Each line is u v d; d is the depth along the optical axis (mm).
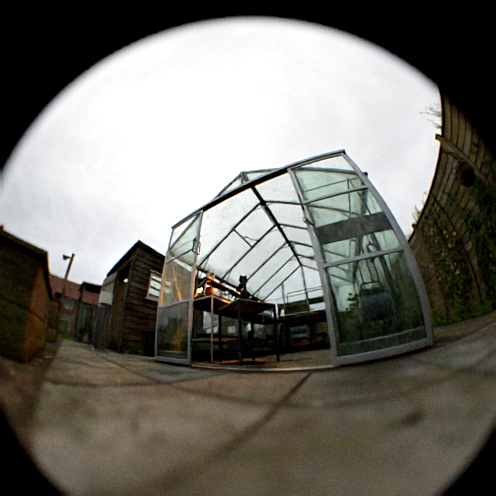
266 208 2466
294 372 880
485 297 544
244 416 300
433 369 266
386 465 69
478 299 677
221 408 351
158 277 3317
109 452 91
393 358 657
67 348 1063
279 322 4199
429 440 62
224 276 3135
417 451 60
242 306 1780
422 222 1666
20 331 168
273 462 135
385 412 189
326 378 595
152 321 2988
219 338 1770
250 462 138
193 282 1580
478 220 432
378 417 183
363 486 56
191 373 929
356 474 78
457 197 661
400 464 58
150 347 2324
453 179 582
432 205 1238
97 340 1762
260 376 821
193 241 1694
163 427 213
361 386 383
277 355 1610
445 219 1045
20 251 177
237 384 645
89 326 4146
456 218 827
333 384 482
